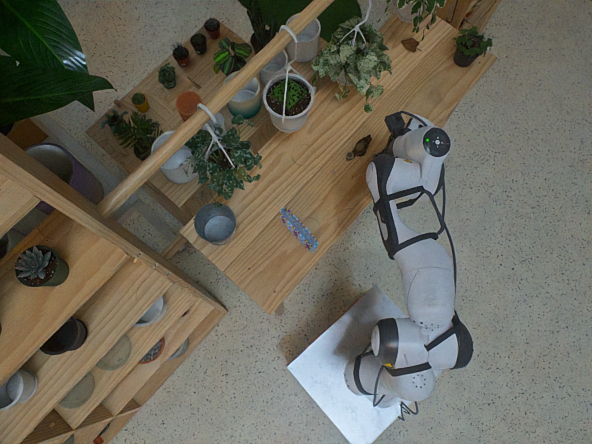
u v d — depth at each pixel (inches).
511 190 94.63
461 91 68.08
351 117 66.95
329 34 105.24
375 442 81.47
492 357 85.43
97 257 35.01
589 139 97.78
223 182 44.49
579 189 94.63
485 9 90.25
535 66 102.85
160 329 60.05
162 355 72.21
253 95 65.00
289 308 88.10
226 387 84.15
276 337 86.60
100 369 58.68
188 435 81.92
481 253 90.96
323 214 62.83
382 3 107.79
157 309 60.07
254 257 61.19
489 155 96.84
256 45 73.48
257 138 66.75
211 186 44.70
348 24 53.21
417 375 39.24
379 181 41.54
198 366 85.20
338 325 65.08
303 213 62.88
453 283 37.41
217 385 84.25
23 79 35.27
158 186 61.55
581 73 102.30
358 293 88.85
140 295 47.74
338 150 65.49
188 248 91.49
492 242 91.57
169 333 73.14
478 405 83.11
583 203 93.78
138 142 68.65
